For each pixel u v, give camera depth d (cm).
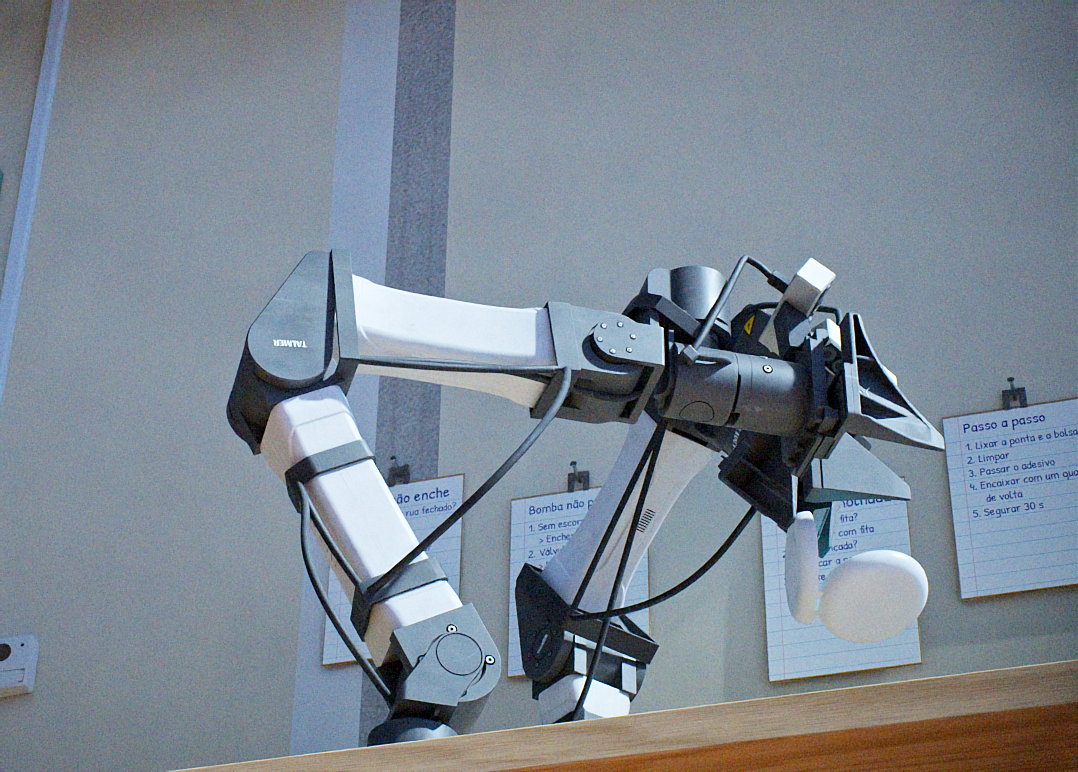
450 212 283.5
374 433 268.0
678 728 148.6
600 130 283.6
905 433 191.8
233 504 268.4
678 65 285.7
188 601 262.6
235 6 315.8
